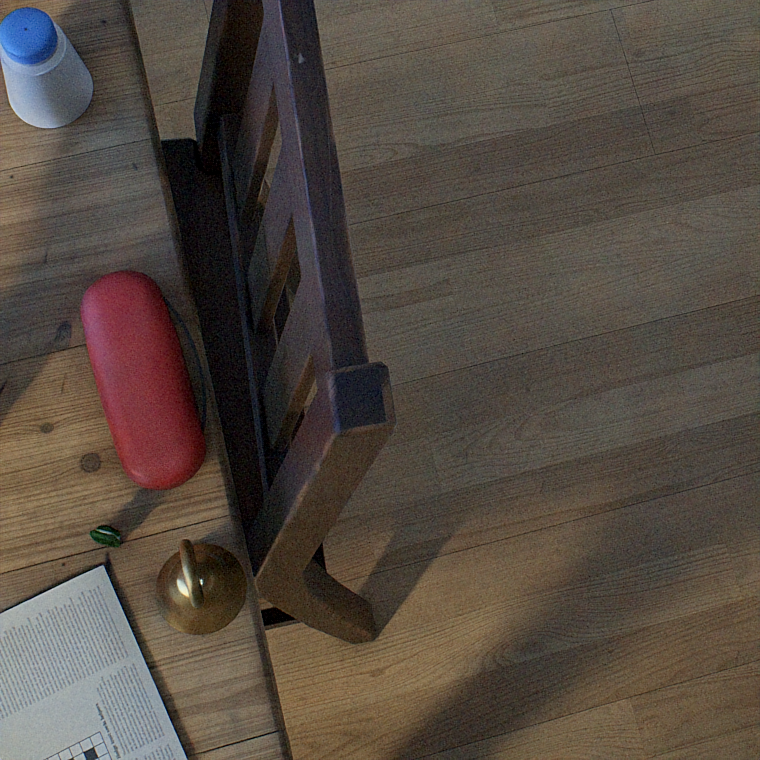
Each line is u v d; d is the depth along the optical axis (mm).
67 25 1452
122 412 1312
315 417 1174
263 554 1464
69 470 1329
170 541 1318
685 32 2353
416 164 2250
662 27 2352
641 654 2068
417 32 2313
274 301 1471
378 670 2032
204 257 1699
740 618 2094
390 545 2082
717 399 2184
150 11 2285
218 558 1298
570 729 2031
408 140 2260
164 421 1309
